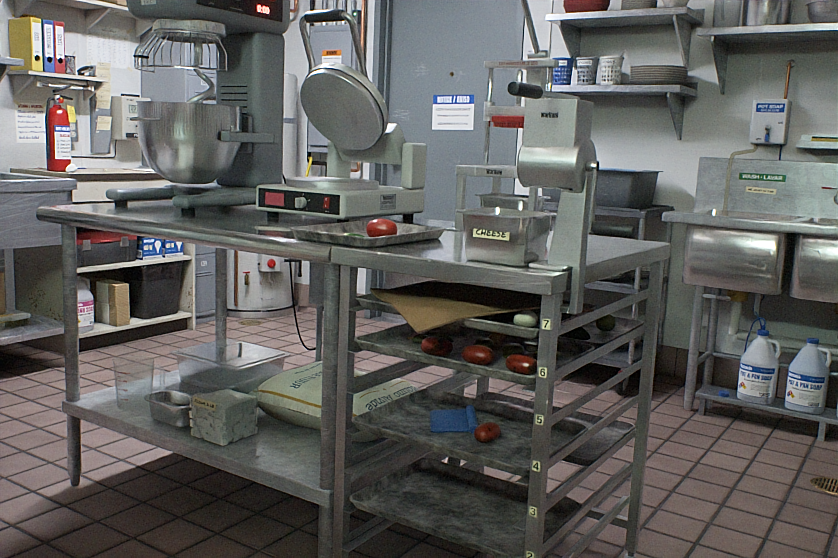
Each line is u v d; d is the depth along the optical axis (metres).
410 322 1.637
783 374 3.792
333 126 2.397
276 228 2.050
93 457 2.764
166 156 2.415
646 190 3.789
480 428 1.780
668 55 3.924
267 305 5.025
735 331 3.538
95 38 4.391
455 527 1.800
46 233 3.588
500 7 4.491
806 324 3.717
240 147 2.651
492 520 1.842
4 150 4.049
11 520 2.298
